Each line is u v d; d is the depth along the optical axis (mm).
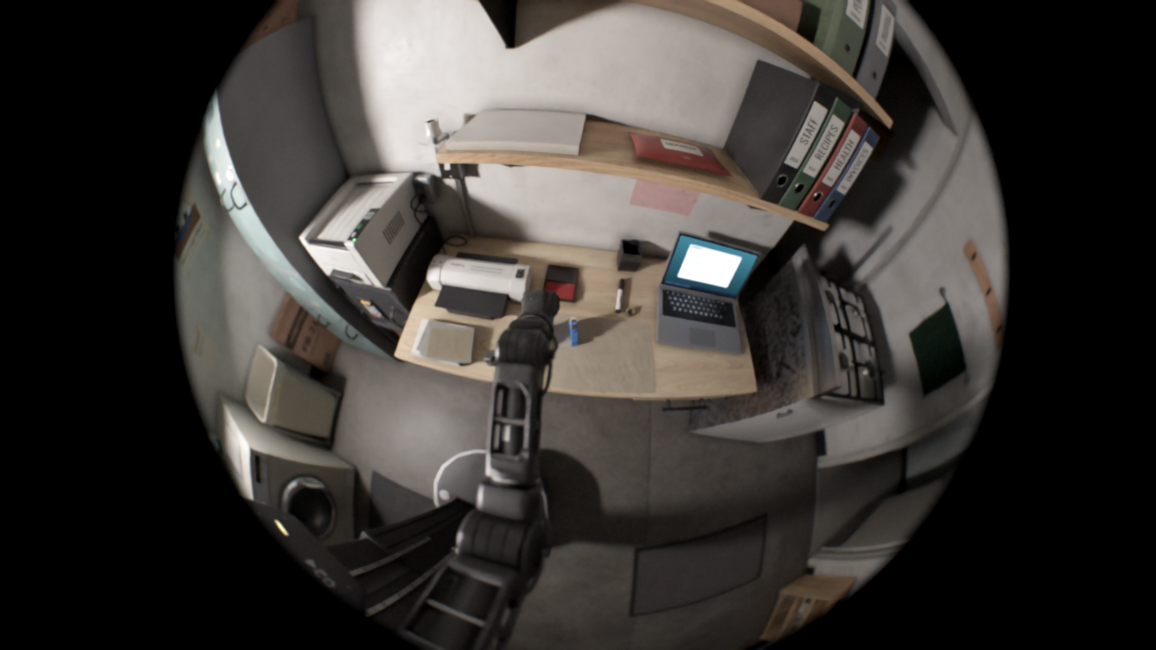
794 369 660
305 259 536
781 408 637
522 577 113
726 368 747
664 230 906
